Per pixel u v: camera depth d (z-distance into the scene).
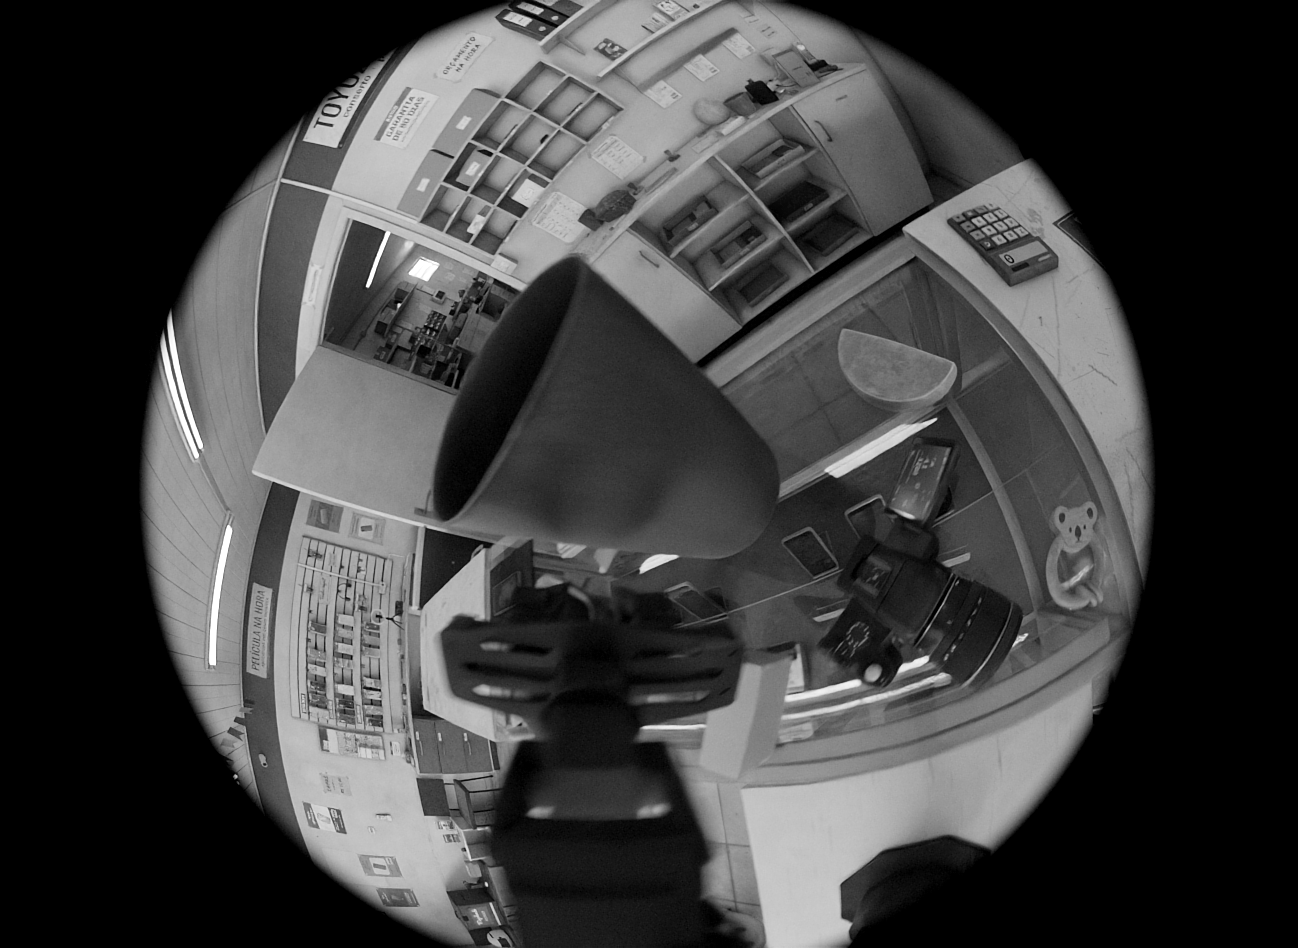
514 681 0.146
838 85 0.504
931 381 0.246
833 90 0.533
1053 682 0.110
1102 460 0.110
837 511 0.738
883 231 1.111
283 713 1.389
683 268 1.388
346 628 2.361
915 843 0.151
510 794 0.068
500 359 0.332
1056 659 0.116
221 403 0.932
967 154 0.545
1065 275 0.121
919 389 0.255
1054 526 0.143
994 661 0.128
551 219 1.309
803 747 0.270
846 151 0.785
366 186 0.812
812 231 1.378
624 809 0.086
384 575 2.932
